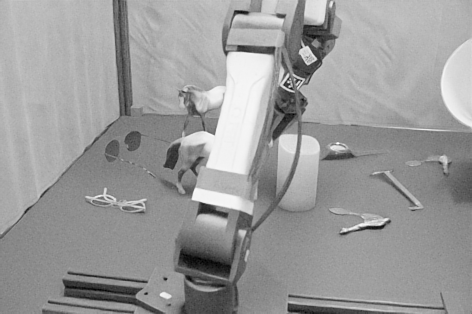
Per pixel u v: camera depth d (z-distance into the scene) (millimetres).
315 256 868
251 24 666
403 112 1407
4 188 918
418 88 1374
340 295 729
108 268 833
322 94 1418
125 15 1386
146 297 698
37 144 1031
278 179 1006
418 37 1325
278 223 964
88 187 1089
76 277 761
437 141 1334
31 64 985
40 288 783
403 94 1389
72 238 911
